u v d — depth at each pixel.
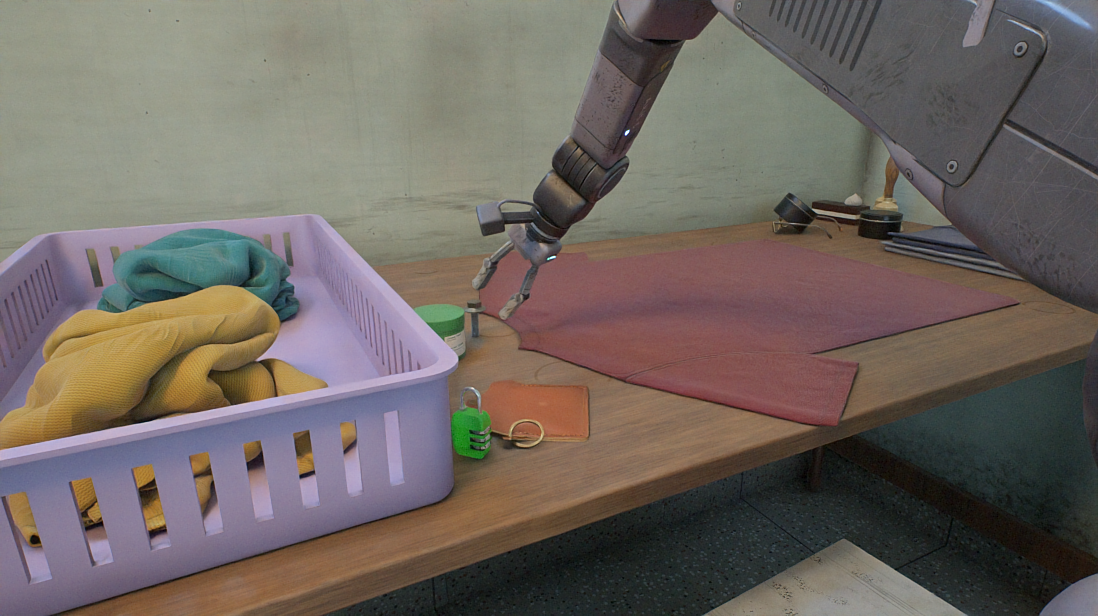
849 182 1.661
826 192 1.632
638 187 1.363
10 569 0.343
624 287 0.975
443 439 0.446
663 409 0.598
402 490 0.440
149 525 0.418
